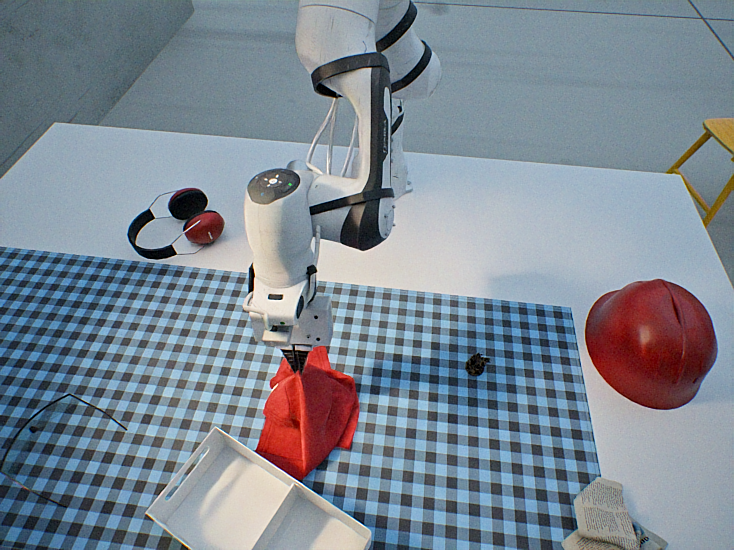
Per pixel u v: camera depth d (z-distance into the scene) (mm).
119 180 1292
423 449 831
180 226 1181
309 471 790
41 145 1392
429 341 971
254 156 1363
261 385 907
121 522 755
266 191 578
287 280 635
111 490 785
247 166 1334
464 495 783
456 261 1112
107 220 1193
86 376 917
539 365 938
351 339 974
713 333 835
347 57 606
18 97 2277
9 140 2251
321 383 837
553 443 839
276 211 576
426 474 804
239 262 1106
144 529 749
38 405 879
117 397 890
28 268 1090
